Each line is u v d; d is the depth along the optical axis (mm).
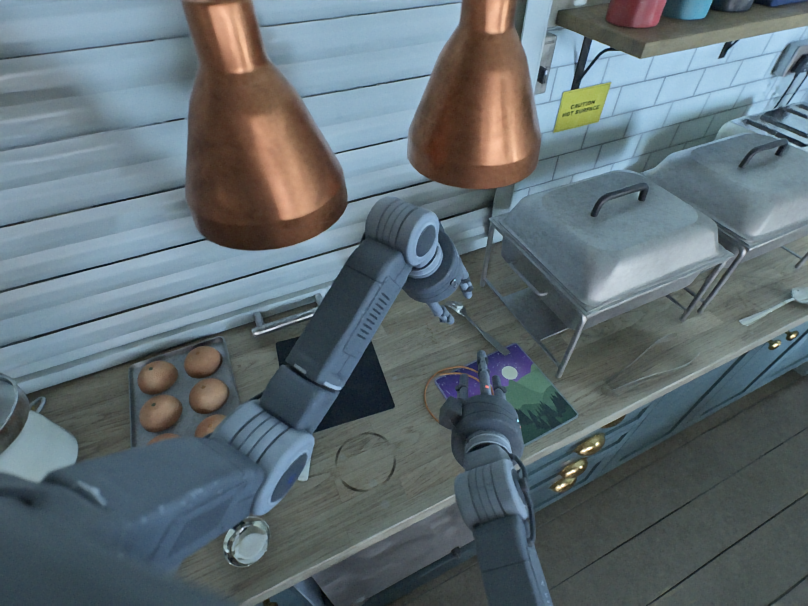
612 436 1145
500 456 539
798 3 924
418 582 1340
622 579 1418
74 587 100
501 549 454
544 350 885
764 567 1442
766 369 1541
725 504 1580
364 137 839
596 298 739
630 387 865
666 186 981
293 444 449
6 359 795
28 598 98
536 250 823
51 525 111
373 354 916
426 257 545
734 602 1375
